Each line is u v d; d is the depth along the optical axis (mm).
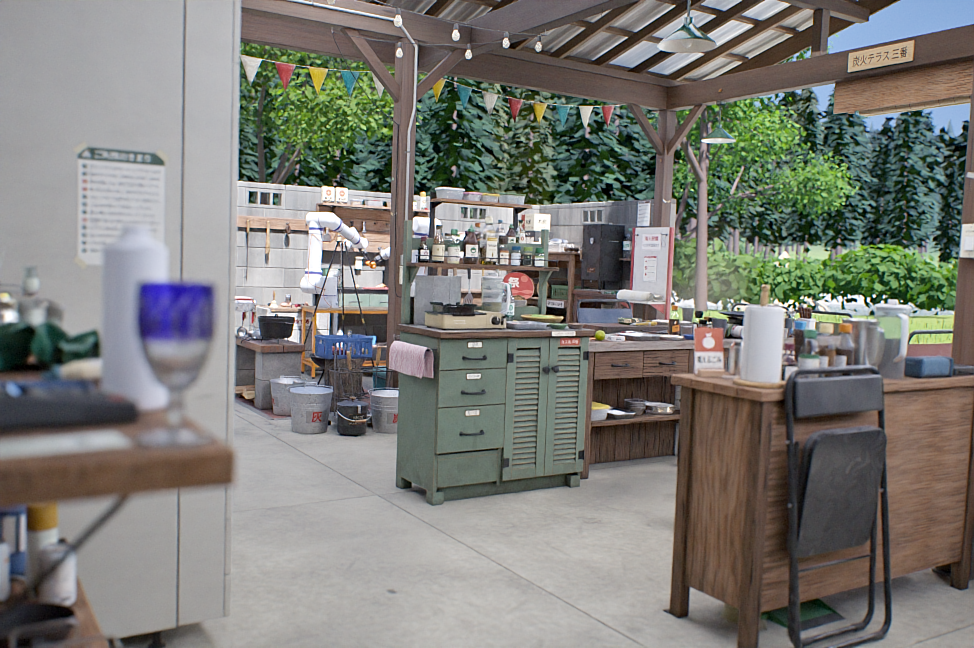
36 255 2201
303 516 3795
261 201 25703
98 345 1561
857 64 6582
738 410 2642
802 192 35566
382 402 5619
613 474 4775
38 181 2190
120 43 2262
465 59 7125
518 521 3841
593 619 2809
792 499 2545
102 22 2236
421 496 4186
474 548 3458
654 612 2885
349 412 5485
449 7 6828
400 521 3776
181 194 2378
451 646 2573
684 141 22654
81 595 1827
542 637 2659
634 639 2670
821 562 2764
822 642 2700
